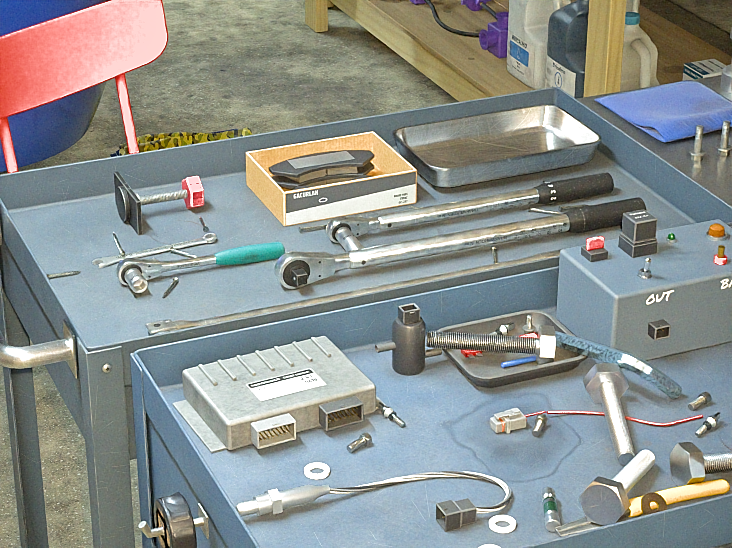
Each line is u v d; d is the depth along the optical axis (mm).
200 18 5464
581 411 1790
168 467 1766
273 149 2278
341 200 2192
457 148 2364
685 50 4629
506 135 2401
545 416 1767
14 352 1843
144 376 1774
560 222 2136
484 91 4401
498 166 2261
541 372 1844
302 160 2270
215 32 5351
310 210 2181
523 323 1941
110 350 1816
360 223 2132
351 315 1888
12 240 2090
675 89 2534
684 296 1868
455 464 1711
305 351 1827
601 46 3791
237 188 2277
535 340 1862
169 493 1781
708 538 1588
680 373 1864
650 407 1804
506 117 2399
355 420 1763
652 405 1807
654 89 2534
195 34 5335
